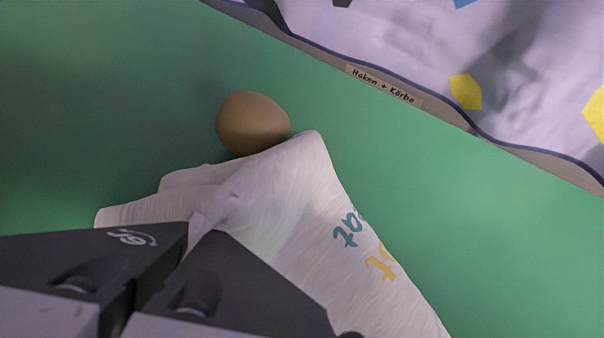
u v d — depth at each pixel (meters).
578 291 0.213
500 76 0.247
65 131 0.259
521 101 0.243
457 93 0.285
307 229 0.207
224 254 0.094
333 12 0.295
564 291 0.212
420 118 0.286
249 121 0.217
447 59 0.274
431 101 0.407
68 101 0.276
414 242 0.225
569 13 0.198
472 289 0.210
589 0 0.189
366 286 0.194
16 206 0.224
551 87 0.228
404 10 0.267
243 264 0.089
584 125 0.244
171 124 0.269
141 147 0.255
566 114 0.241
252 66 0.310
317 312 0.071
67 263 0.067
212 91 0.291
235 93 0.227
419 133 0.277
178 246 0.100
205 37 0.330
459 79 0.277
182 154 0.254
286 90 0.296
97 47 0.314
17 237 0.074
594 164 0.258
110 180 0.238
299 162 0.179
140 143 0.257
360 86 0.304
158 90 0.288
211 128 0.268
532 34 0.218
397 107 0.292
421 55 0.283
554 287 0.213
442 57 0.274
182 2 0.359
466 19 0.247
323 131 0.273
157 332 0.051
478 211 0.240
